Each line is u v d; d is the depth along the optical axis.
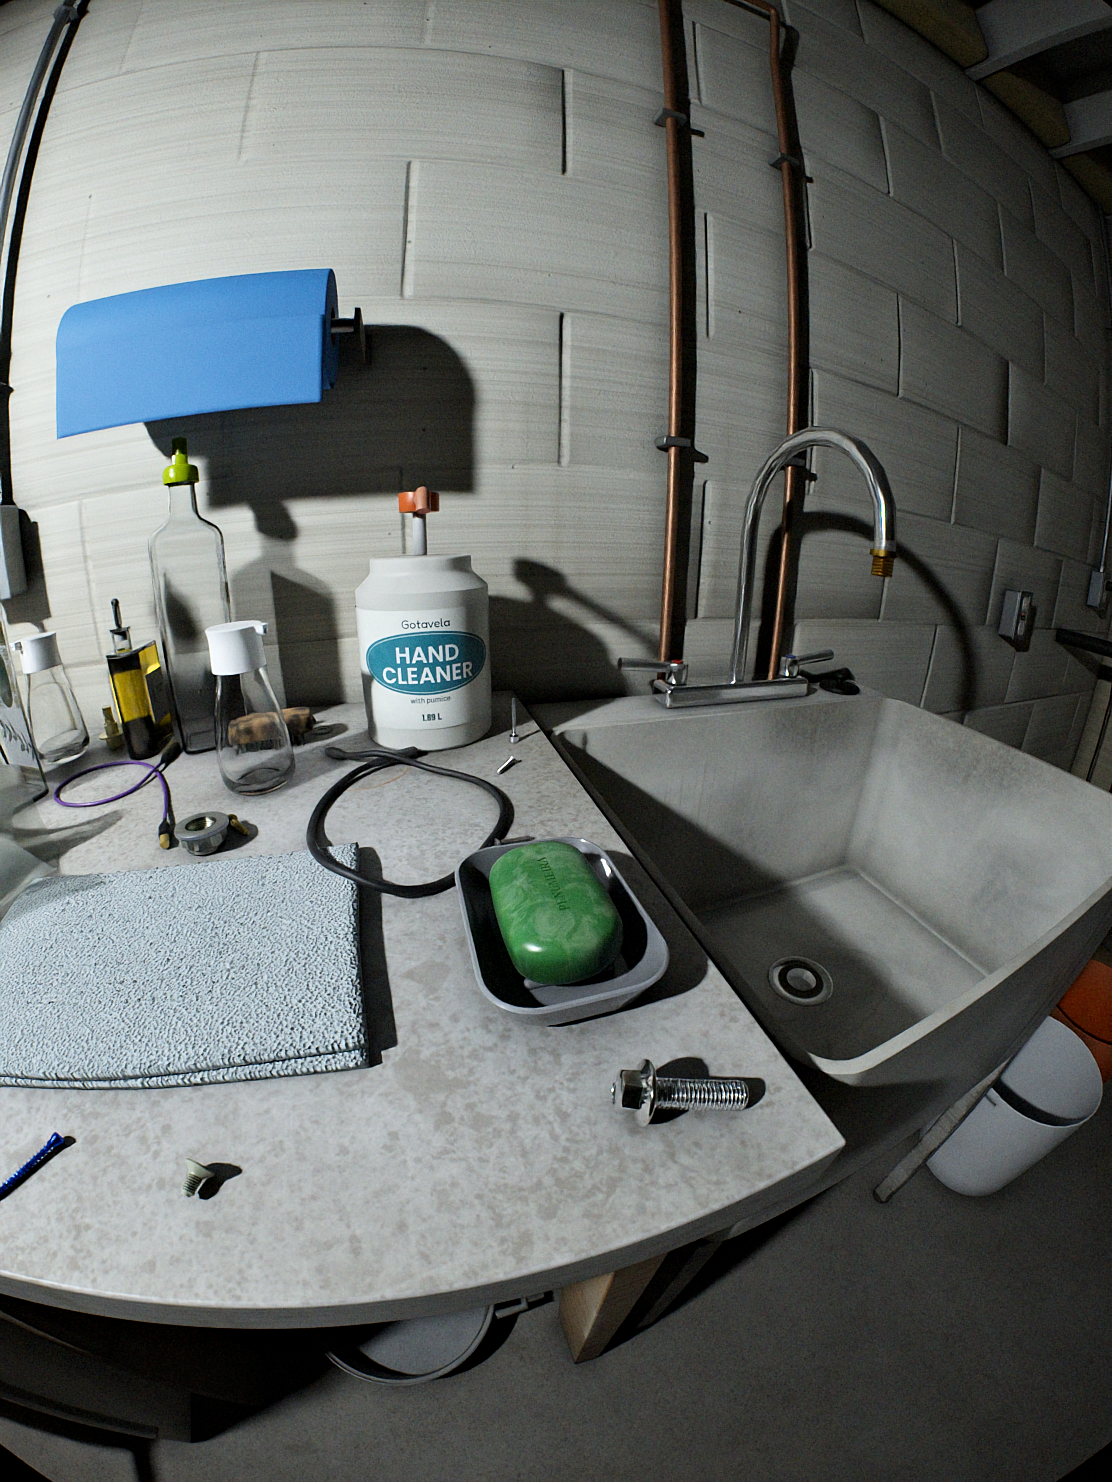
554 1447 0.337
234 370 0.356
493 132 0.420
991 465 0.811
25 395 0.374
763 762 0.708
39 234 0.299
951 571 0.864
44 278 0.328
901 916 0.702
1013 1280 0.427
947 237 0.610
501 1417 0.380
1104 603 1.065
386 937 0.257
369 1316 0.105
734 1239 0.647
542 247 0.498
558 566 0.650
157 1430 0.203
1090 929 0.309
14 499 0.412
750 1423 0.344
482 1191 0.138
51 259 0.321
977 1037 0.274
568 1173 0.145
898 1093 0.250
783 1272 0.575
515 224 0.478
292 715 0.482
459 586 0.452
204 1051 0.166
